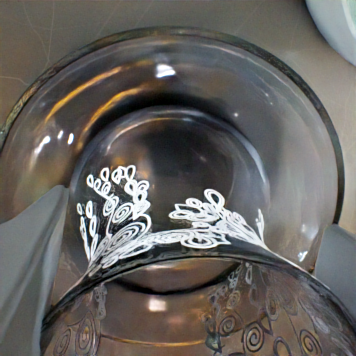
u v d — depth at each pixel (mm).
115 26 168
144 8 166
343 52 158
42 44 168
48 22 166
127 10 166
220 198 127
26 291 61
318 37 174
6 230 76
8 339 53
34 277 66
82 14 166
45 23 166
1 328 50
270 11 169
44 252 73
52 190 103
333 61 177
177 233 98
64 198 100
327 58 177
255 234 120
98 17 166
